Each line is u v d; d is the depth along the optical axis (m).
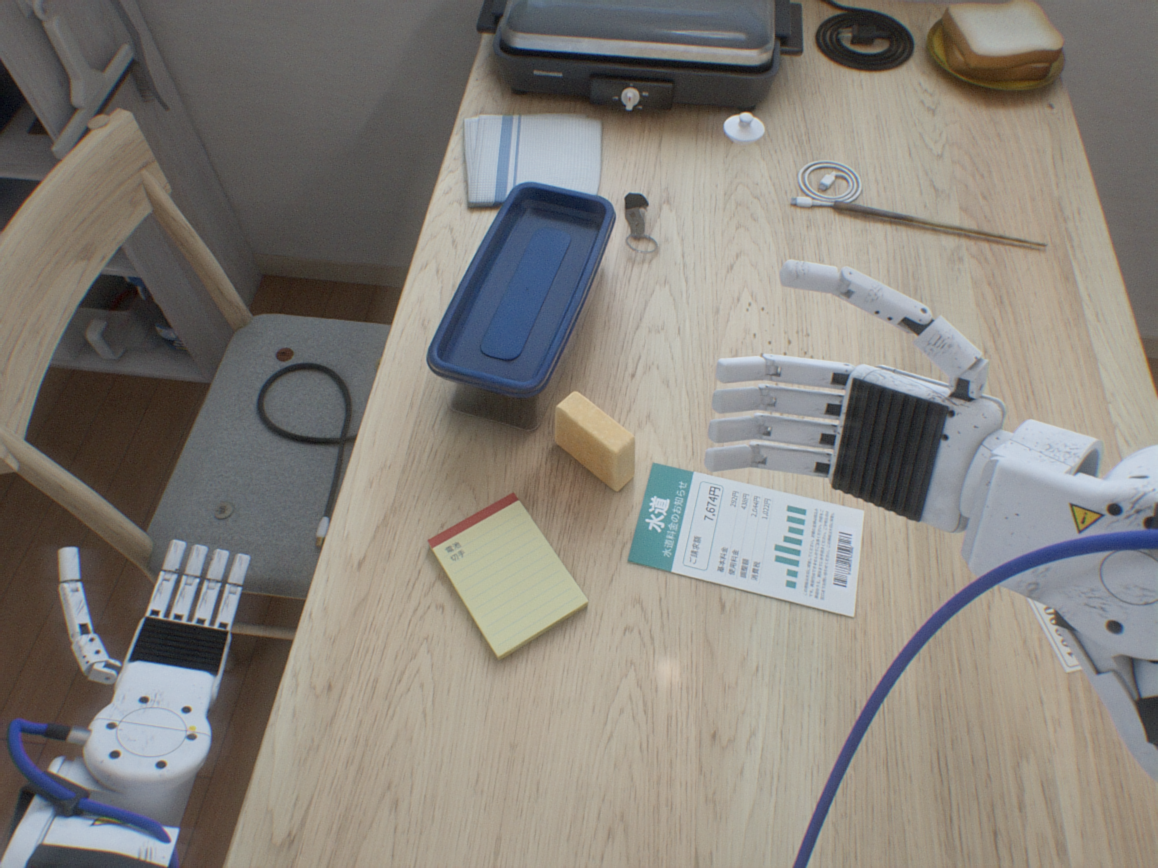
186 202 1.494
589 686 0.653
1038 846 0.593
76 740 0.582
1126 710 0.405
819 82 1.056
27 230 0.832
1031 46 1.018
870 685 0.654
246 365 1.136
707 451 0.532
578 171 0.947
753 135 0.901
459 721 0.639
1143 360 0.823
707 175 0.964
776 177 0.963
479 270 0.789
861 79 1.059
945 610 0.408
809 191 0.950
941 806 0.607
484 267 0.799
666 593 0.694
